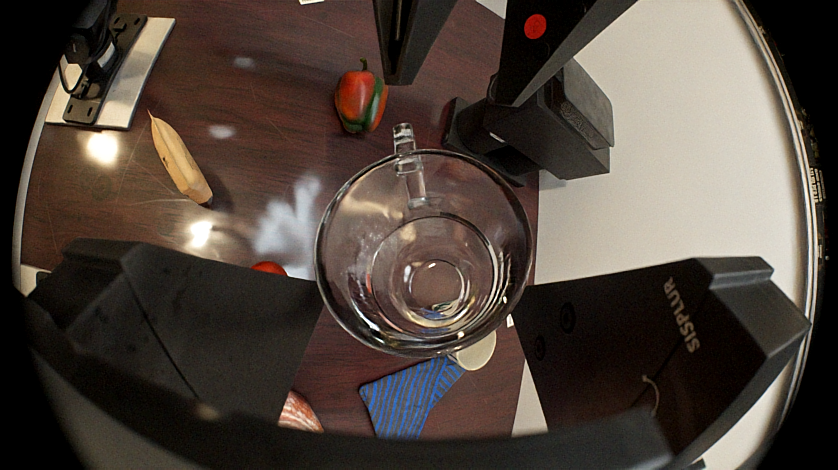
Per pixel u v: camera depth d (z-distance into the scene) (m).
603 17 0.084
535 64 0.107
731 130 0.290
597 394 0.051
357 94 0.373
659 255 0.412
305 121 0.402
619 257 0.481
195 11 0.295
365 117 0.391
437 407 0.507
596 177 0.538
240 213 0.355
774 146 0.216
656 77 0.412
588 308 0.061
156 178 0.292
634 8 0.426
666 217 0.407
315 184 0.410
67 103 0.179
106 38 0.172
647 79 0.430
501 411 0.595
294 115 0.393
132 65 0.244
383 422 0.429
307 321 0.102
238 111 0.350
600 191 0.529
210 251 0.333
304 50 0.397
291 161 0.392
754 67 0.219
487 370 0.572
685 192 0.376
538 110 0.352
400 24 0.082
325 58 0.415
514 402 0.618
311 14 0.399
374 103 0.393
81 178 0.223
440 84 0.530
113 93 0.233
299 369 0.387
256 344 0.065
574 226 0.576
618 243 0.486
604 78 0.519
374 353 0.448
